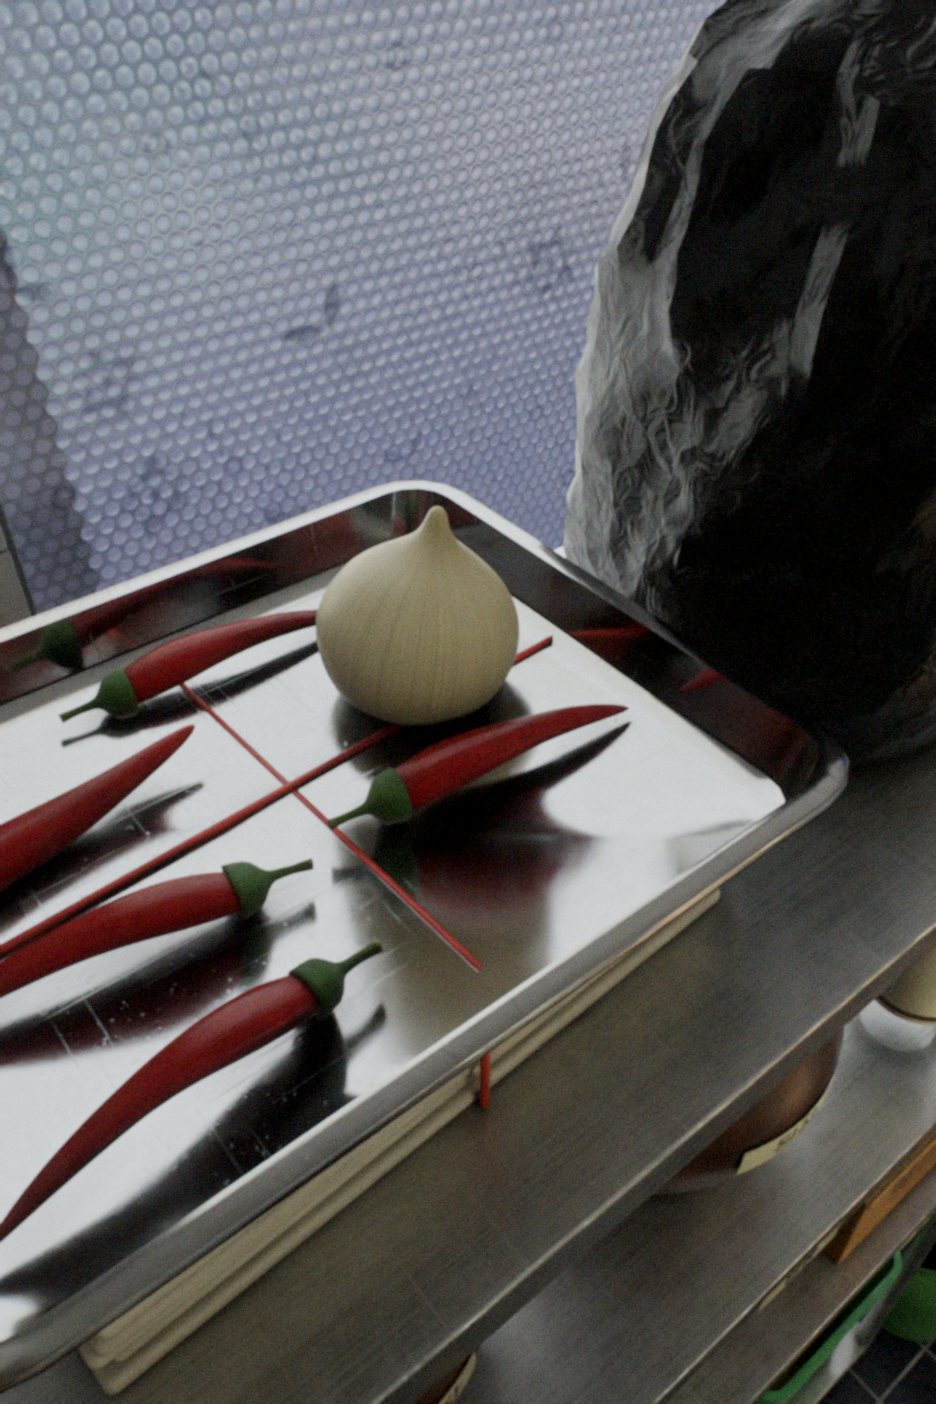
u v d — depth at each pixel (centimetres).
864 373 36.9
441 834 36.4
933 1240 121.4
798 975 41.2
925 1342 145.7
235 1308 32.4
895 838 46.5
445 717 38.1
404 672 36.4
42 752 39.6
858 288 35.7
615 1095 37.5
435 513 36.9
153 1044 30.5
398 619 36.3
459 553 37.6
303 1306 32.4
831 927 42.9
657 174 40.9
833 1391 141.3
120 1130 26.7
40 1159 28.0
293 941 33.1
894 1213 101.5
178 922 31.9
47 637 41.1
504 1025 27.7
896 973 43.0
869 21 34.3
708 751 39.2
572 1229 34.1
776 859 45.6
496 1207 34.6
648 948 41.4
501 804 37.5
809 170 36.0
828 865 45.3
